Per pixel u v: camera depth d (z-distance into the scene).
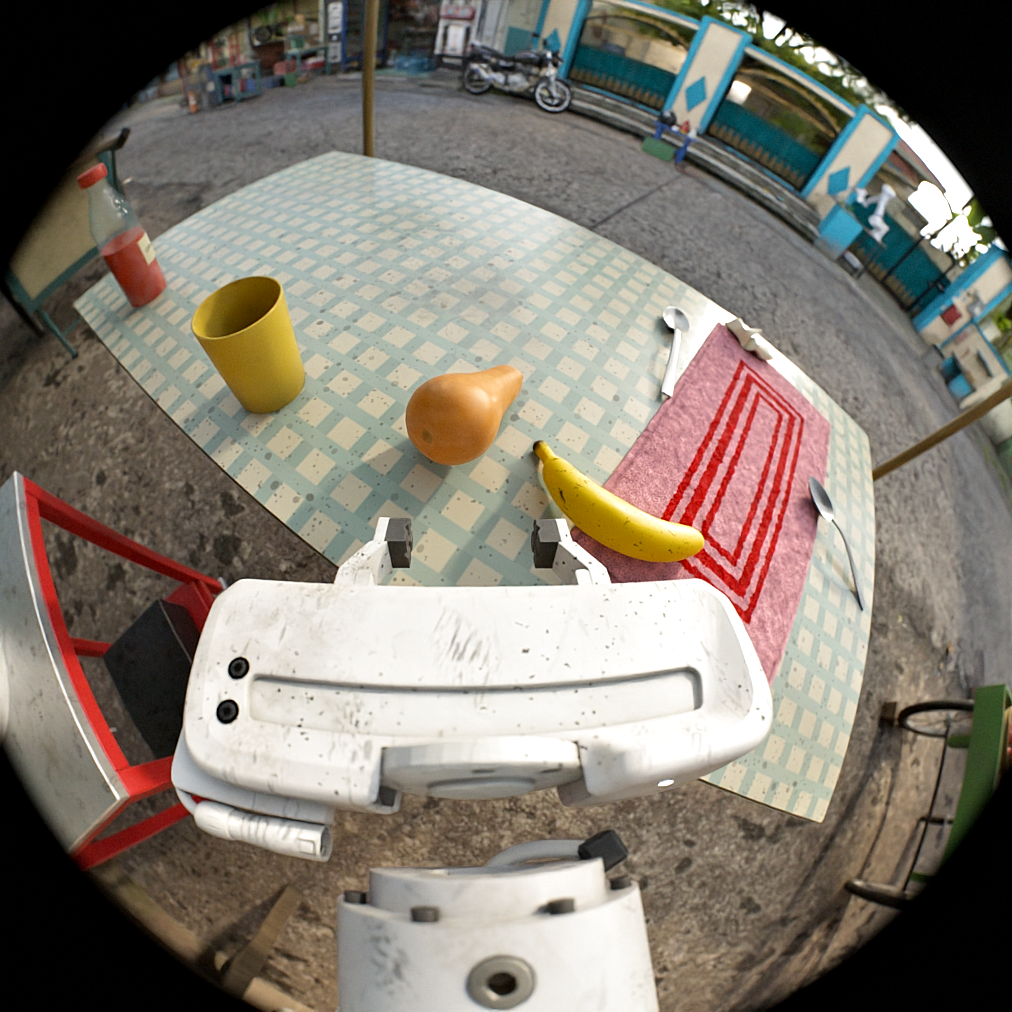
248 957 0.276
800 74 2.207
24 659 0.152
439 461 0.262
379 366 0.314
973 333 3.075
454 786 0.082
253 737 0.078
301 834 0.070
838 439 0.431
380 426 0.291
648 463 0.323
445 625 0.116
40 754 0.125
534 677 0.105
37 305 0.615
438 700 0.099
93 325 0.272
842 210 2.966
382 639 0.110
